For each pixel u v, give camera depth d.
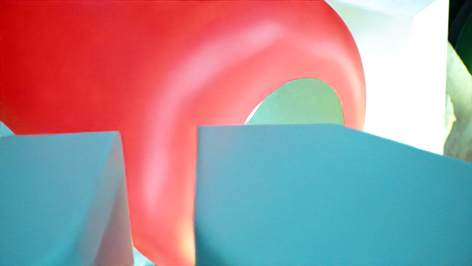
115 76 0.131
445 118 0.445
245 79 0.127
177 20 0.128
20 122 0.183
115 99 0.129
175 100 0.122
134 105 0.125
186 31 0.125
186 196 0.129
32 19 0.172
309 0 0.142
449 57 0.520
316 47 0.140
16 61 0.175
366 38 0.247
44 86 0.158
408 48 0.231
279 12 0.133
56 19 0.162
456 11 1.794
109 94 0.131
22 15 0.178
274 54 0.131
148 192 0.128
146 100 0.123
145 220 0.132
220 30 0.125
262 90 0.131
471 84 0.576
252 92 0.129
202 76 0.123
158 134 0.123
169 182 0.126
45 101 0.158
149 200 0.129
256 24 0.128
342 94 0.155
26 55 0.169
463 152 0.628
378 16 0.235
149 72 0.124
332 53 0.145
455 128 0.588
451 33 1.093
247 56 0.126
